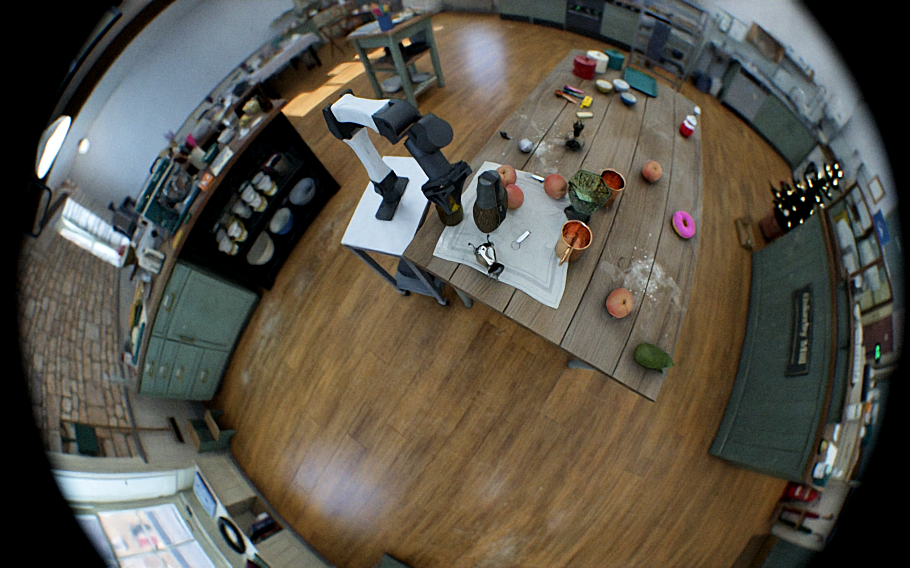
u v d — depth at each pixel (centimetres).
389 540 113.1
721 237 140.8
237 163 108.9
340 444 137.6
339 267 174.9
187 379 118.8
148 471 49.4
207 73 221.0
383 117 42.3
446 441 132.2
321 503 124.5
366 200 95.4
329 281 172.8
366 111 44.7
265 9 218.6
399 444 134.4
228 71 261.2
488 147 88.7
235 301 149.8
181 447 96.0
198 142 139.3
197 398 129.9
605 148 82.9
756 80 103.8
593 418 124.5
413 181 94.8
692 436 106.2
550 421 128.1
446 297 157.6
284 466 134.9
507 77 222.5
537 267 72.4
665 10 145.1
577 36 256.5
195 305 116.1
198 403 151.4
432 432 134.7
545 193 79.5
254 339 168.7
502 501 116.5
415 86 213.7
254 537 90.1
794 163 128.1
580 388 131.0
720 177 156.2
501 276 73.0
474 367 143.2
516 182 82.1
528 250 74.4
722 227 142.8
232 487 109.4
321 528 117.4
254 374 159.7
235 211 133.6
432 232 80.4
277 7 236.4
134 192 197.9
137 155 170.8
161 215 80.1
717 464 92.6
